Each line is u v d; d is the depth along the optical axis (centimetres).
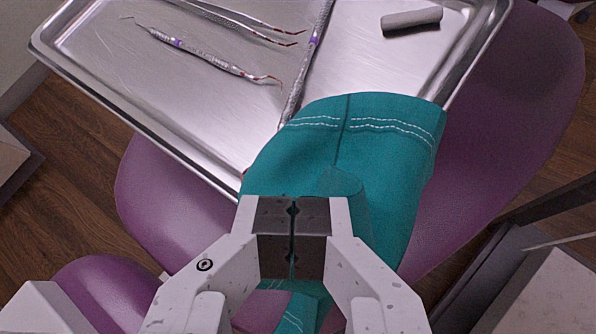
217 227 31.5
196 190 33.6
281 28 23.1
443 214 30.5
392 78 20.2
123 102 21.4
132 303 28.2
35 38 25.3
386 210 16.0
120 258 32.5
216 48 23.5
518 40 40.1
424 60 20.2
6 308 27.3
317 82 21.0
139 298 28.7
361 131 17.9
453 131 34.6
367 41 21.4
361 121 17.8
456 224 30.3
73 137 133.3
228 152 20.4
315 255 8.1
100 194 121.4
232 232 7.7
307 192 17.3
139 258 109.9
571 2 49.0
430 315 77.7
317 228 7.9
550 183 95.7
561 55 38.8
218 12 24.1
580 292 64.4
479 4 20.0
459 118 35.3
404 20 20.4
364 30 21.8
